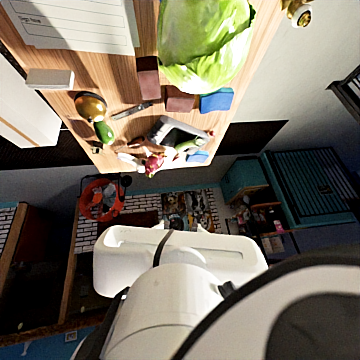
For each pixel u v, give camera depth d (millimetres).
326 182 2540
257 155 2877
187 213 3423
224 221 3406
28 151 2007
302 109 1998
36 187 2839
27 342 2364
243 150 2656
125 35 346
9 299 4704
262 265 174
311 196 2418
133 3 312
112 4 306
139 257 161
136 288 120
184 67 263
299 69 1525
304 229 3472
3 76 1128
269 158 2711
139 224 3241
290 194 2406
